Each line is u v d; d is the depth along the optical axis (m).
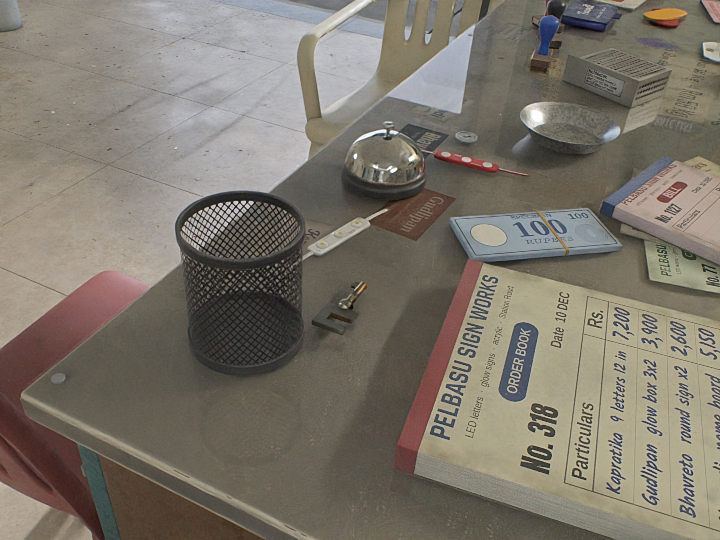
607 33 1.130
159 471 0.410
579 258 0.604
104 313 1.132
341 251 0.590
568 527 0.389
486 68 0.965
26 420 0.572
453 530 0.383
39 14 3.588
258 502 0.389
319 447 0.422
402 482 0.406
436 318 0.527
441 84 0.907
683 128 0.842
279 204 0.460
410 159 0.644
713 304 0.563
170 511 0.470
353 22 3.811
